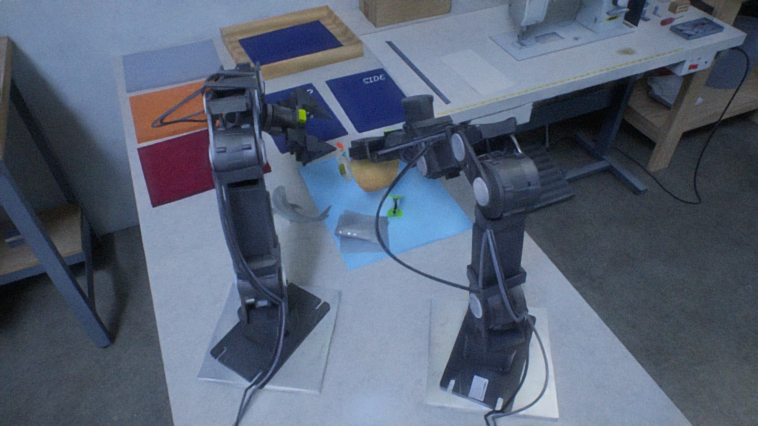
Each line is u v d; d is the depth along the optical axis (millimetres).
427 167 994
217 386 1003
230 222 917
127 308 2061
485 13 2057
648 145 2701
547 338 1044
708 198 2428
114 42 1857
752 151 2654
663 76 2673
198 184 1376
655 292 2072
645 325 1970
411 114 1057
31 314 2049
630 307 2026
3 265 1923
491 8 2086
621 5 1862
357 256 1216
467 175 830
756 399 1766
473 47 1876
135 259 2233
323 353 1030
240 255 852
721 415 1730
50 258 1608
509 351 942
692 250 2216
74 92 1910
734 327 1957
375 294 1144
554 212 2383
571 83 1718
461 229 1269
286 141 1128
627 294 2067
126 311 2052
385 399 979
